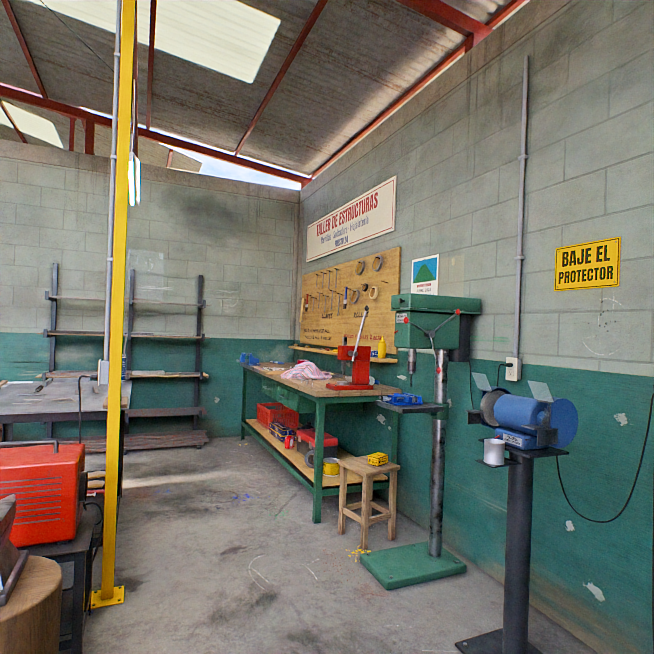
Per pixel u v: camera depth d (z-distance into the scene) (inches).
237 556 96.31
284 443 156.86
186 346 192.83
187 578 87.25
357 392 117.47
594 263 73.14
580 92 76.73
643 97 66.96
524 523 65.59
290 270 211.42
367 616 77.59
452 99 108.84
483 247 97.25
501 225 92.59
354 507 110.72
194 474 148.36
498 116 94.42
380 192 139.37
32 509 62.29
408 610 79.69
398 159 131.09
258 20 116.81
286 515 118.39
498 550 90.37
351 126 164.84
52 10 123.76
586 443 73.54
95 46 138.08
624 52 69.86
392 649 69.73
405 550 98.08
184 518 114.30
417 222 120.93
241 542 102.64
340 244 166.13
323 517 117.97
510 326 89.43
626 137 69.12
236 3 111.70
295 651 68.54
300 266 208.54
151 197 186.33
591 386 73.07
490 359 94.20
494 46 96.21
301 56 128.56
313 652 68.47
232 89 150.54
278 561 94.85
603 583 70.12
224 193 198.46
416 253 120.88
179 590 83.21
